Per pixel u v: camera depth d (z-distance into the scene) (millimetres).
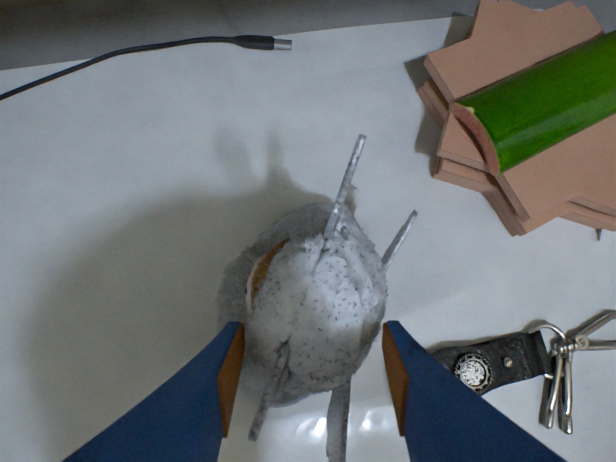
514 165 236
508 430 75
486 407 82
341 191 111
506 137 229
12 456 219
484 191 274
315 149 280
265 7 310
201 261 254
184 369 98
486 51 266
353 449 232
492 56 265
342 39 305
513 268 266
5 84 279
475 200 277
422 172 280
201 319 246
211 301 248
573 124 240
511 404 243
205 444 84
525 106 233
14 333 237
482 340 252
